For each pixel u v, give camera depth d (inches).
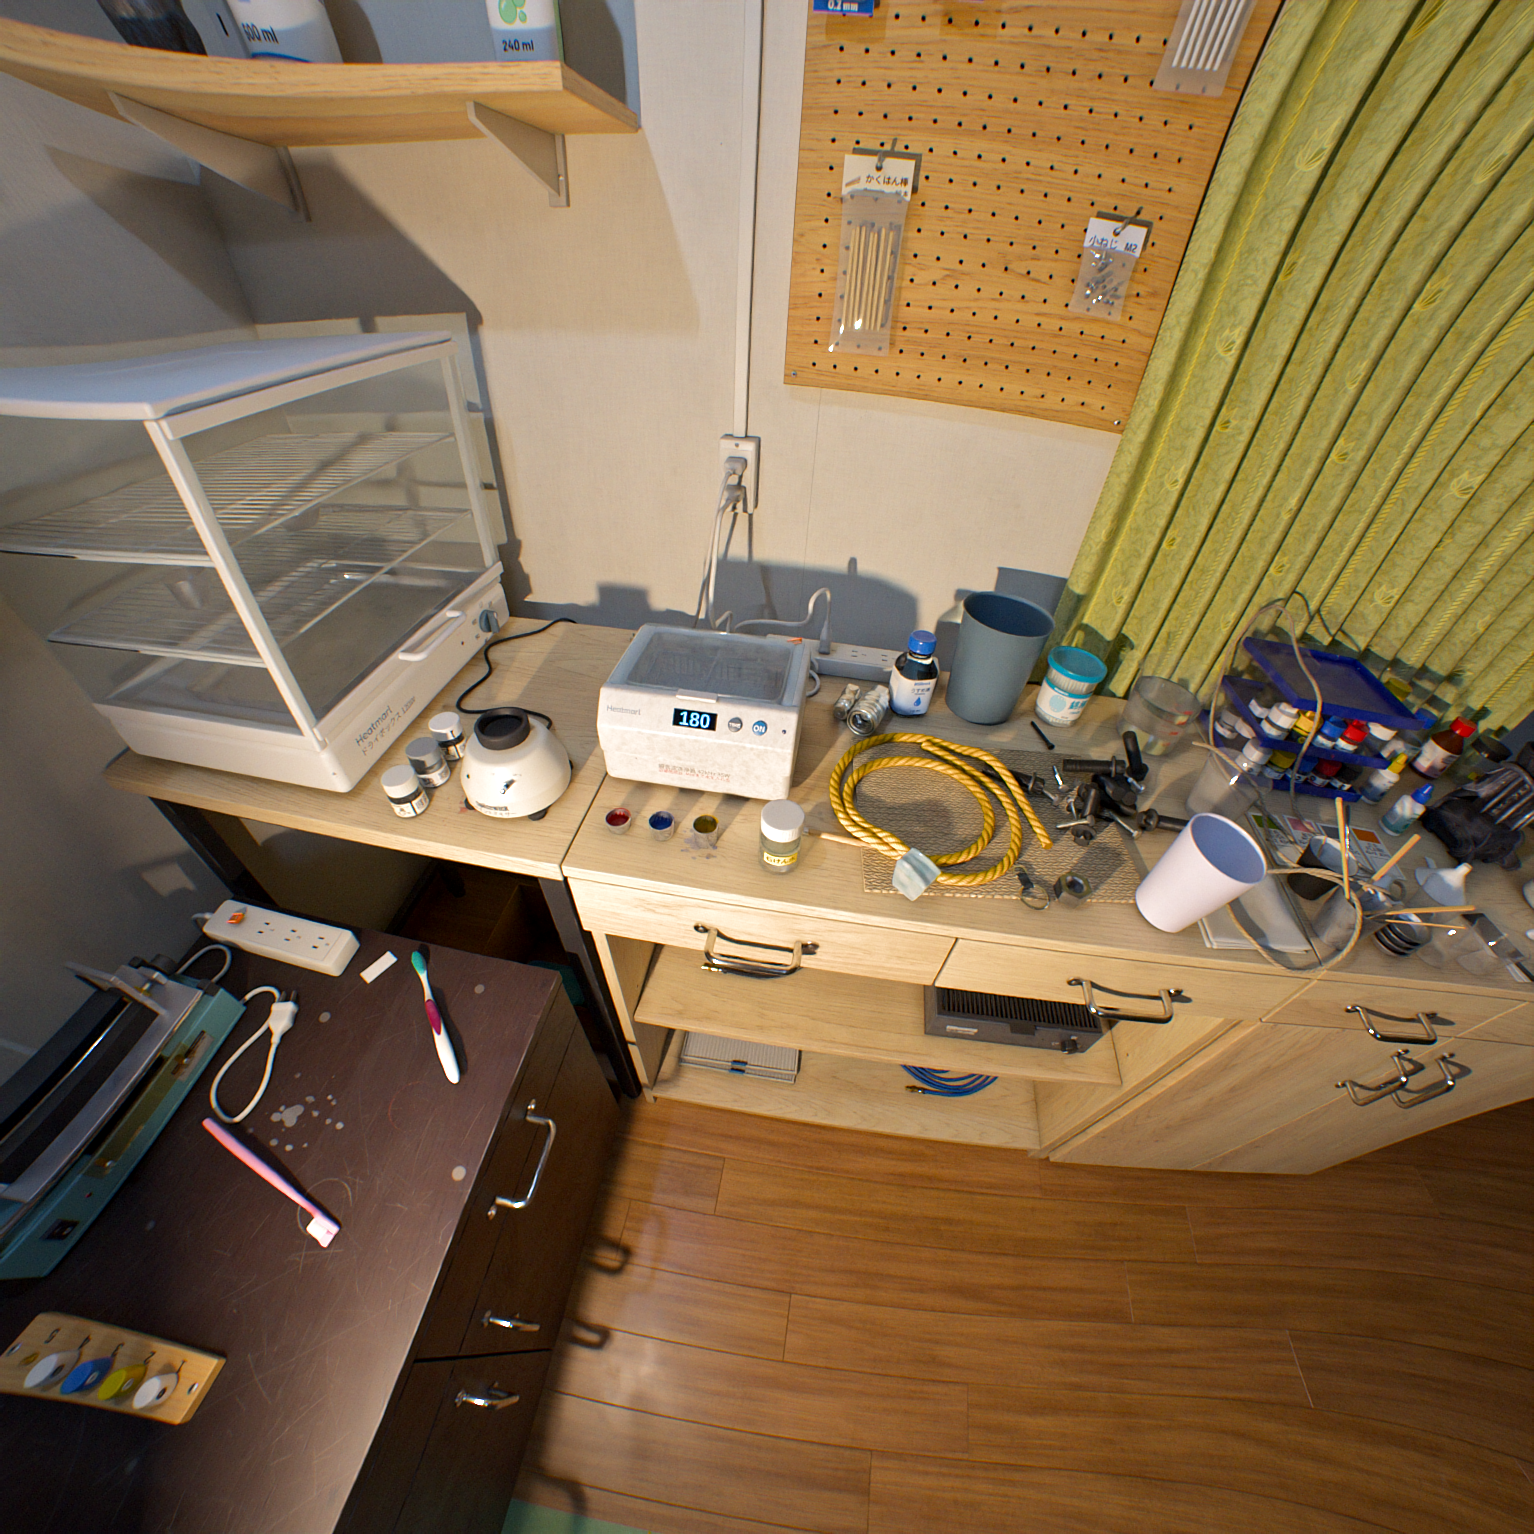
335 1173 19.30
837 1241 37.61
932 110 18.74
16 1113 16.44
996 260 21.97
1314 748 25.96
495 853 22.21
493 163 21.85
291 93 15.66
